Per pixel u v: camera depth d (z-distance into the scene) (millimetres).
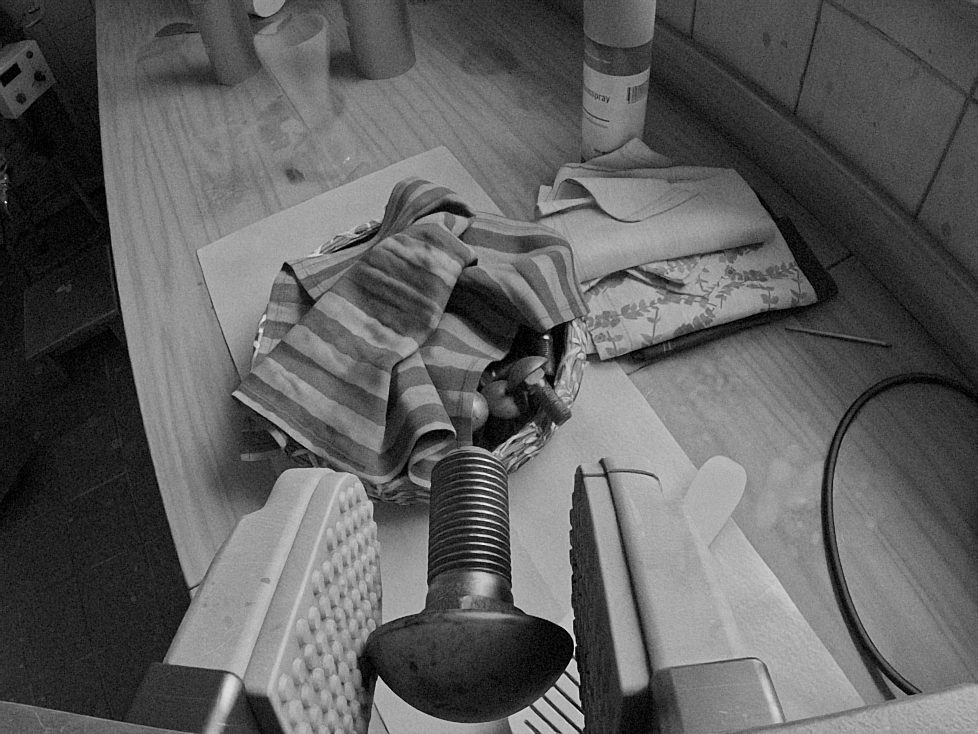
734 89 597
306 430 422
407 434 406
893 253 505
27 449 1399
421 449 406
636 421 478
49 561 1371
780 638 386
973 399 463
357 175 647
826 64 502
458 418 418
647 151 570
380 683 390
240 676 61
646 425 476
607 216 576
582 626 91
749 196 547
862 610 390
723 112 630
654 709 56
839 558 405
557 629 93
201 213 637
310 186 643
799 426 468
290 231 608
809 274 526
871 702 355
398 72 740
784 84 562
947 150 429
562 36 772
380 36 693
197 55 832
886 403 472
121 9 989
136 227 637
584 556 86
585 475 92
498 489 116
